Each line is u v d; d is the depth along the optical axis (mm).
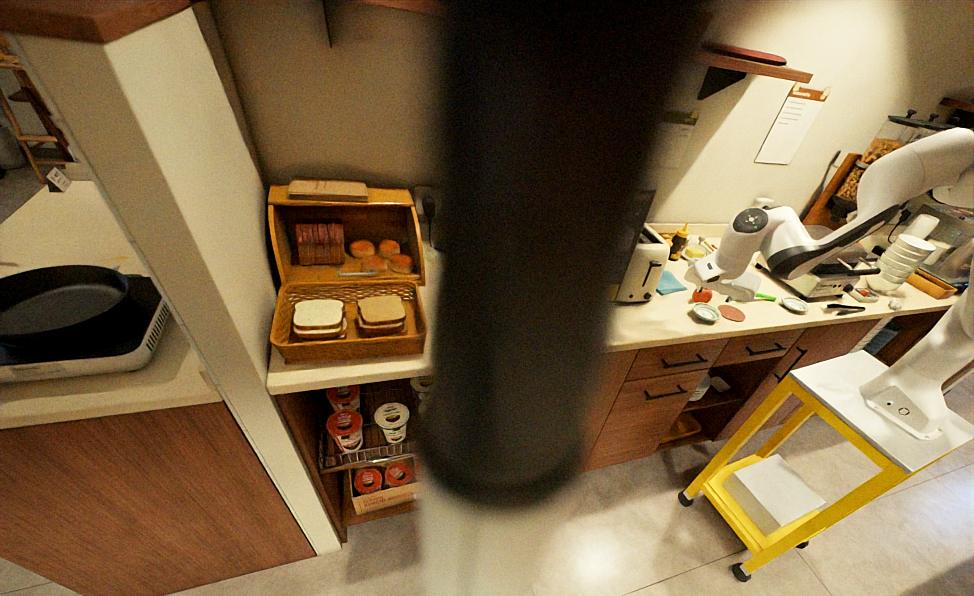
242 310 750
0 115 2958
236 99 931
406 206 1126
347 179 1127
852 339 1657
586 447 113
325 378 856
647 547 1627
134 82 482
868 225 837
